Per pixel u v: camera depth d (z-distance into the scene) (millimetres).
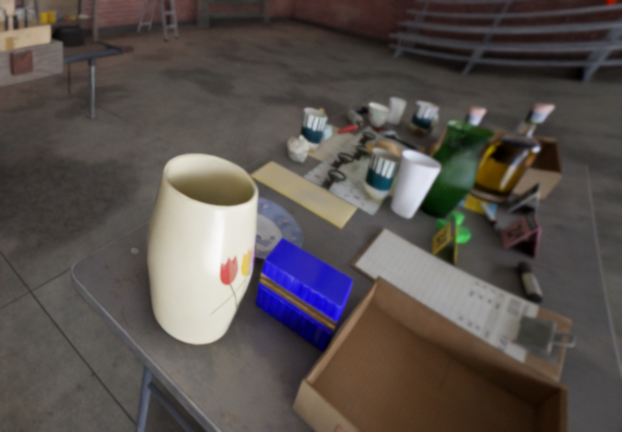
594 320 639
